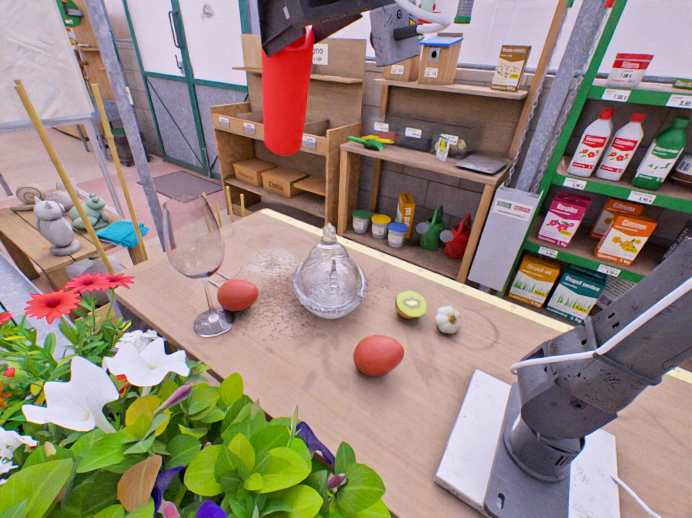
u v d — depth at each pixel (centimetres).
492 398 44.8
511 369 34.0
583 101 123.8
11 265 96.7
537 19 158.5
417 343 54.8
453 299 65.0
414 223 237.1
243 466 24.8
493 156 180.0
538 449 34.0
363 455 39.4
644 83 145.4
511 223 144.6
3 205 276.1
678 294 21.0
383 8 21.9
